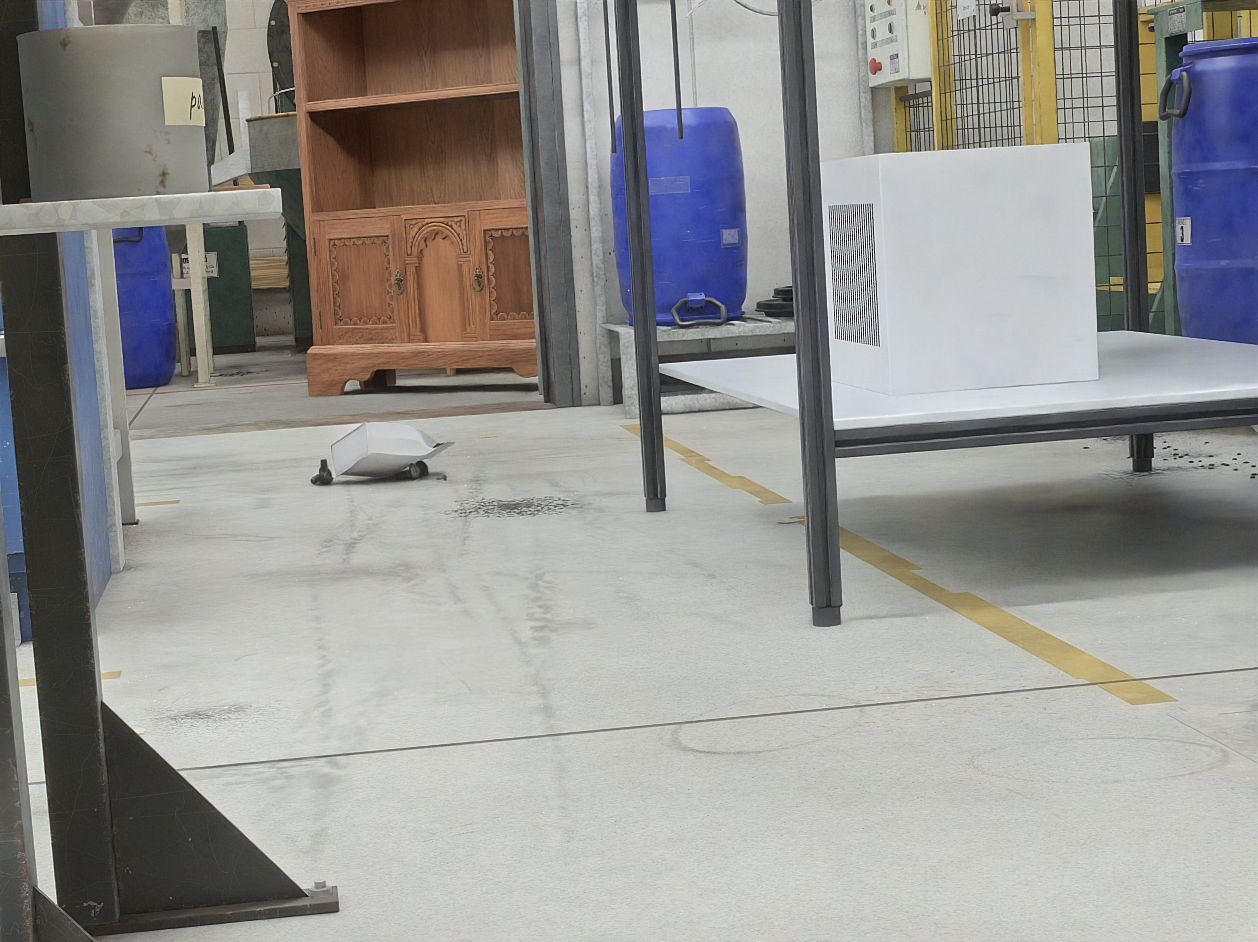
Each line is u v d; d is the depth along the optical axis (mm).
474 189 6641
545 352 5816
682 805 1836
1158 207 5303
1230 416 2619
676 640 2539
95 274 3282
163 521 3899
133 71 1146
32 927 1117
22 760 1129
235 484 4409
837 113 5743
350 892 1651
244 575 3223
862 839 1707
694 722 2127
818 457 2550
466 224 6297
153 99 1152
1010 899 1540
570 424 5235
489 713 2223
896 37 5377
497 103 6561
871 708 2142
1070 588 2712
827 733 2053
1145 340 3486
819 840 1711
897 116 5687
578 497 3876
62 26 3164
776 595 2790
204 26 9209
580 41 5581
